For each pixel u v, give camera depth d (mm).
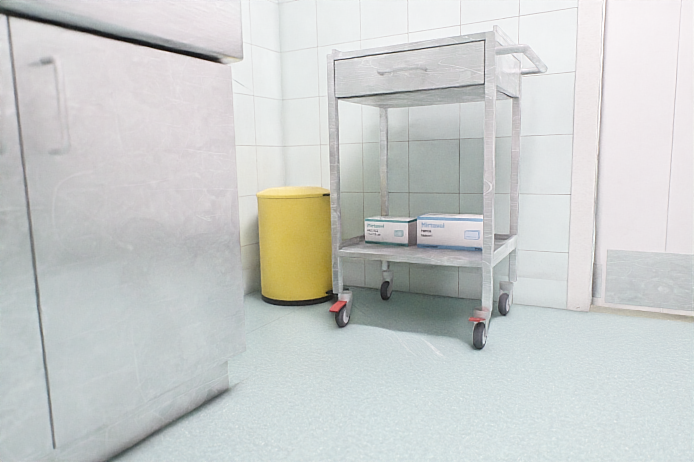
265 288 1914
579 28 1610
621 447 916
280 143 2207
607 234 1695
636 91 1602
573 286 1719
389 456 905
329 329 1597
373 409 1077
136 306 882
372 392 1156
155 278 916
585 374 1224
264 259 1897
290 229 1823
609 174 1669
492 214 1342
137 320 885
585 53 1611
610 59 1625
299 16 2102
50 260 745
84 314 796
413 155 1940
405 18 1885
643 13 1566
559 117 1676
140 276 887
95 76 795
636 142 1620
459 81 1337
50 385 753
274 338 1527
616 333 1500
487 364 1298
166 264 937
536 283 1781
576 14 1613
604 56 1636
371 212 2059
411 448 929
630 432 965
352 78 1486
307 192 1827
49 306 747
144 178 885
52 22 740
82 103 778
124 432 943
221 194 1057
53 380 757
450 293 1940
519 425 999
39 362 737
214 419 1051
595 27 1589
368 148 2028
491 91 1299
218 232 1054
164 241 930
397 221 1632
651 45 1567
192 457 917
